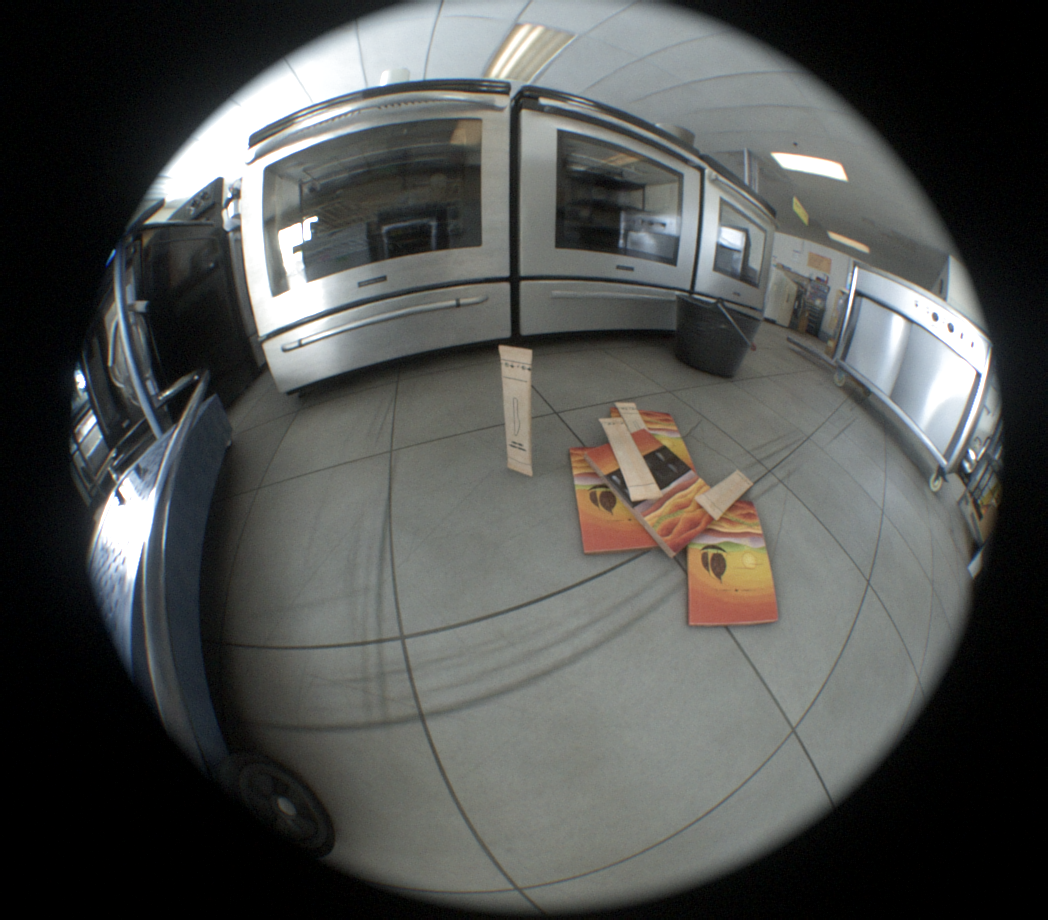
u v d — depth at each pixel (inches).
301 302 17.98
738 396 26.14
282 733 3.06
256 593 8.07
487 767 4.75
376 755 4.21
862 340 27.82
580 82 37.72
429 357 32.54
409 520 13.39
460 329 27.81
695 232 28.76
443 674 7.63
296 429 20.25
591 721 6.30
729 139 50.23
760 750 3.23
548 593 10.65
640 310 34.94
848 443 19.72
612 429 17.24
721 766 3.41
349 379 28.67
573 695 7.19
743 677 6.42
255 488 13.93
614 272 29.94
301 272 16.20
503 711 6.67
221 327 21.25
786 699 4.68
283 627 7.31
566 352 33.20
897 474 14.33
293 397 26.09
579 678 7.73
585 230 32.52
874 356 25.02
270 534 11.22
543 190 20.68
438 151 20.08
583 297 28.69
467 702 6.84
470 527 13.28
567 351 33.52
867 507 11.83
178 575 3.49
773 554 10.95
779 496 14.26
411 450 17.94
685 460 16.12
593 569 11.52
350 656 7.39
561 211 22.97
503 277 27.62
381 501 14.27
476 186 18.33
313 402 24.46
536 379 26.62
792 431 20.95
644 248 37.73
